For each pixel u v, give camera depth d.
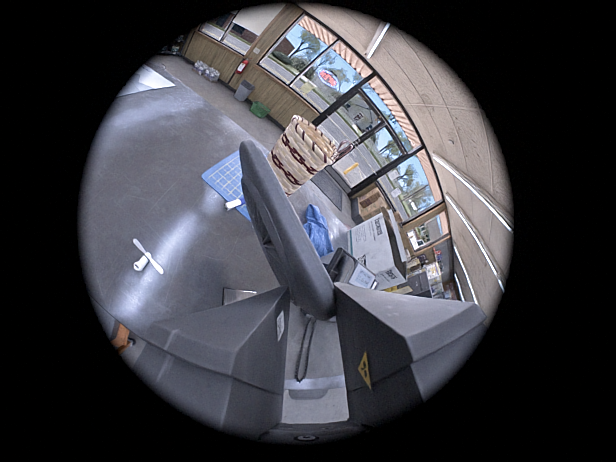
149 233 0.211
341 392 1.206
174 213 0.267
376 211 3.315
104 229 0.137
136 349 0.425
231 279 0.304
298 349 0.312
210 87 2.213
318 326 0.390
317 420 0.812
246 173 0.117
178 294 0.211
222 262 0.307
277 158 0.389
